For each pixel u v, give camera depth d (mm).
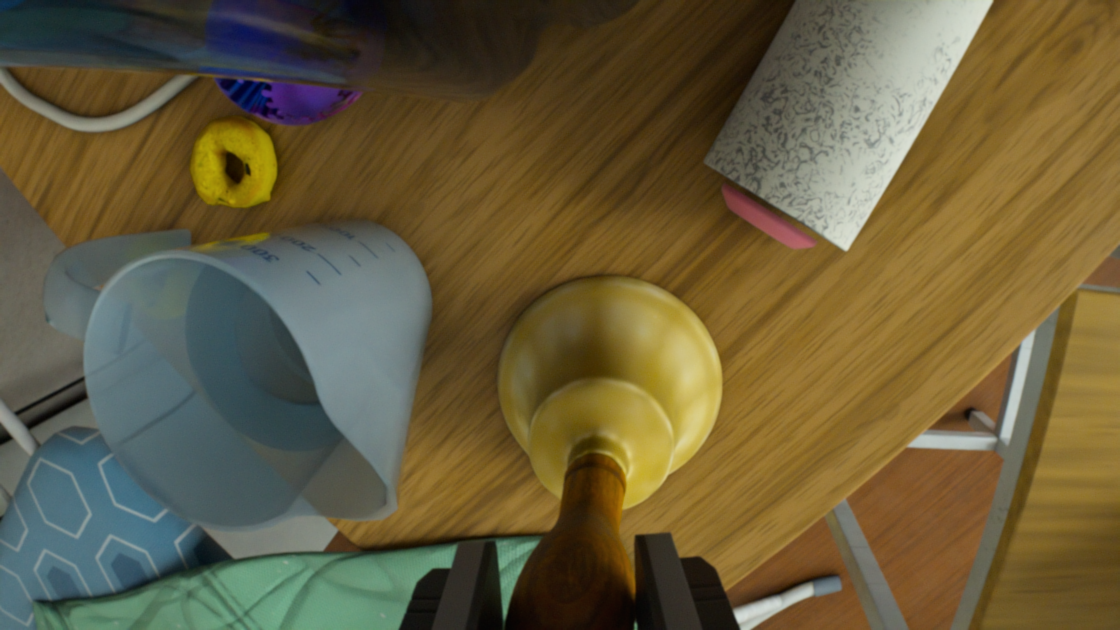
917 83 168
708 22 215
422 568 279
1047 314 224
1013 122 208
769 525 259
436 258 248
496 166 236
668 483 260
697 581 112
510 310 249
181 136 248
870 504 1164
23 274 585
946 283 226
